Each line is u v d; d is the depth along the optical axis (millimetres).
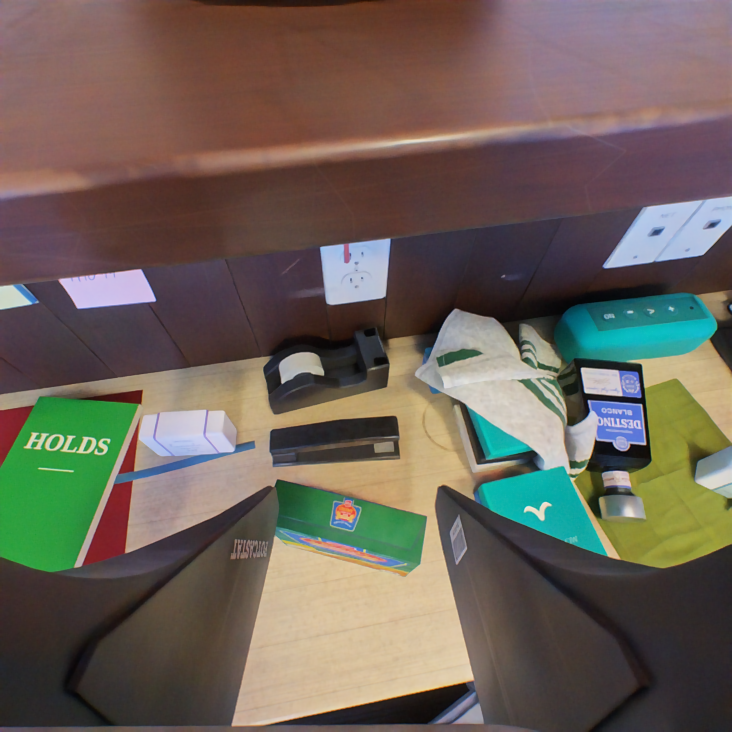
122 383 555
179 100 74
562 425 434
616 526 455
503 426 421
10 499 464
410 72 78
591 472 487
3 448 508
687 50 82
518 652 74
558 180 78
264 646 402
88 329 469
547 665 64
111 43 86
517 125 69
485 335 491
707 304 618
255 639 405
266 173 67
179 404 538
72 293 418
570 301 584
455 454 501
